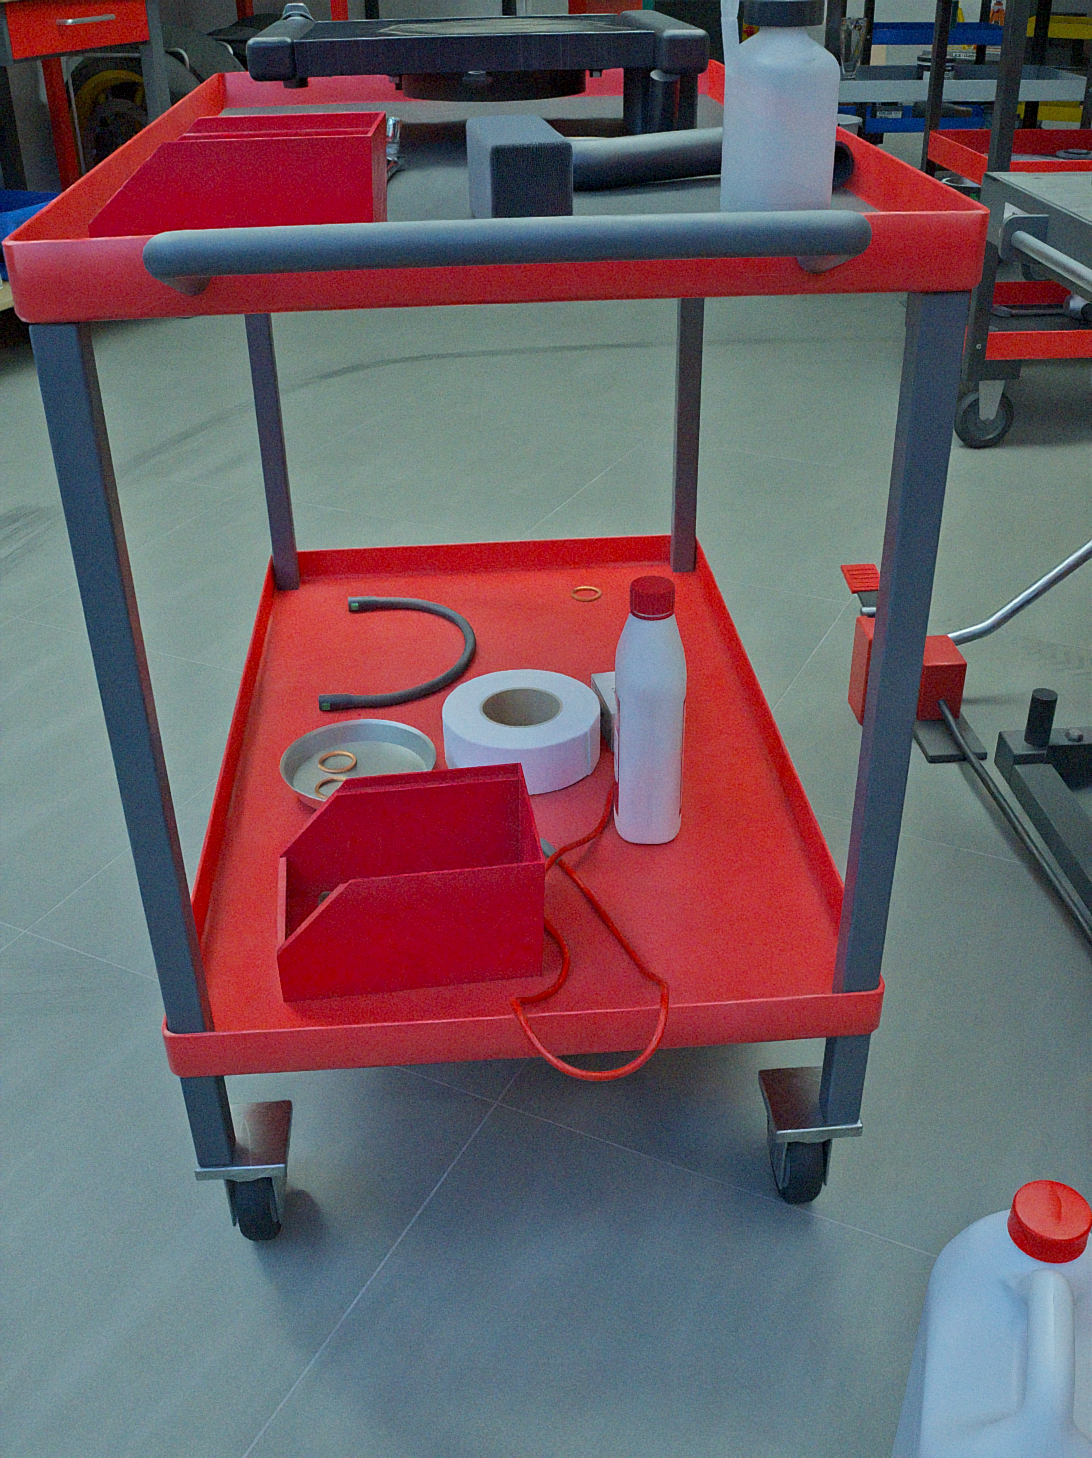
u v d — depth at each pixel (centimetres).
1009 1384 76.9
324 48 111.7
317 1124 131.6
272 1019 109.2
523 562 180.3
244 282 75.4
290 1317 113.4
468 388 326.7
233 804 135.0
